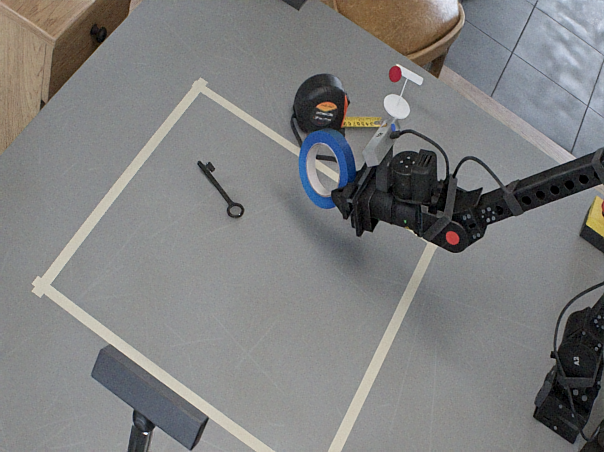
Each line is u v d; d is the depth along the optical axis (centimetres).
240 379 168.5
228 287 177.6
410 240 197.4
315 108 198.8
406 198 169.4
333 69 216.8
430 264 195.8
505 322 194.1
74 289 167.0
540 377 189.7
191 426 99.4
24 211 171.9
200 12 213.4
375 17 272.5
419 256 195.9
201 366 167.3
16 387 154.0
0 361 155.4
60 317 163.3
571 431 181.6
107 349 100.6
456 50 356.7
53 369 157.9
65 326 162.8
